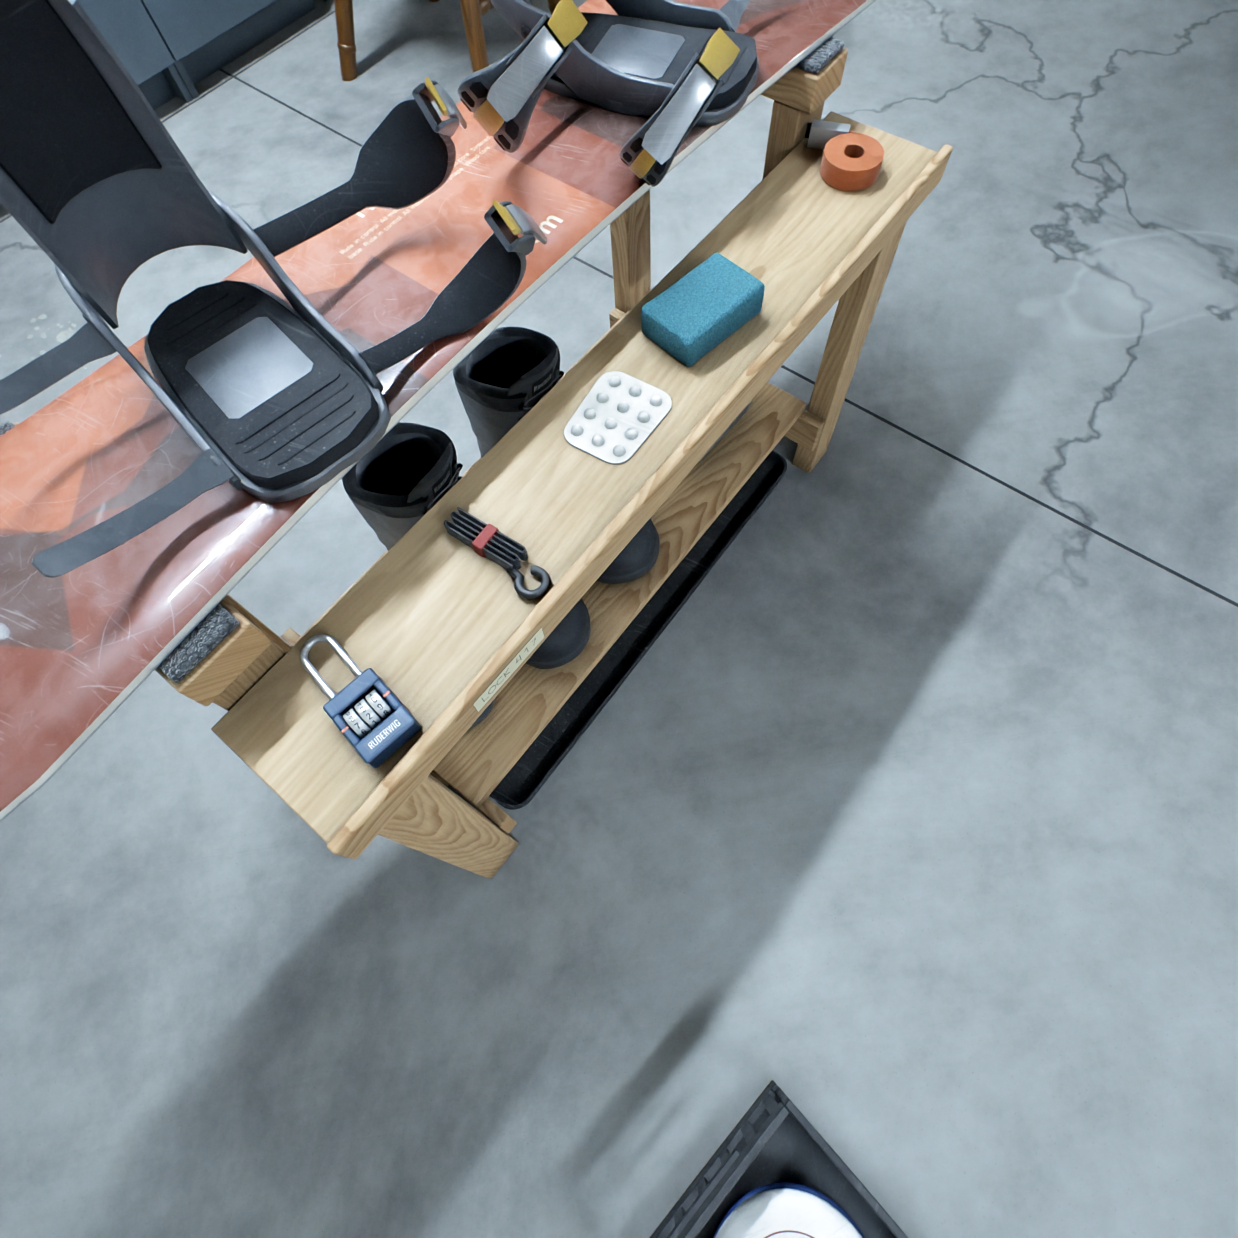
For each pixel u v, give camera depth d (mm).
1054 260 1520
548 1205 885
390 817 570
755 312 738
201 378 587
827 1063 932
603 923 1016
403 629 613
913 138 1713
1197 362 1386
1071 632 1166
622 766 1109
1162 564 1209
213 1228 894
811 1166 882
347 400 564
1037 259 1524
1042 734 1098
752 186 1668
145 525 524
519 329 894
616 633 1020
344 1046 967
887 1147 893
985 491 1287
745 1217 835
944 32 1884
